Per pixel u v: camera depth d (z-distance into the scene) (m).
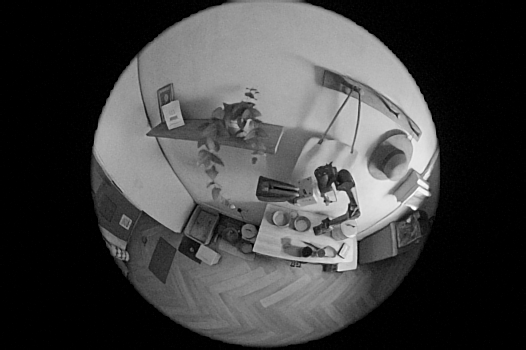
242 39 0.236
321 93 0.343
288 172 0.687
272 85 0.373
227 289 0.892
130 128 0.456
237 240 1.373
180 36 0.169
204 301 0.689
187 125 0.500
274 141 0.397
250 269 1.122
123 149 0.435
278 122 0.486
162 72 0.330
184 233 1.218
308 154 0.502
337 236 0.704
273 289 0.940
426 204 0.373
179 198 1.285
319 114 0.407
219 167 0.832
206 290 0.821
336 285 0.876
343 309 0.529
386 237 0.738
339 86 0.286
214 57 0.301
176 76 0.366
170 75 0.356
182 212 1.360
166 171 1.015
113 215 0.634
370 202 0.666
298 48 0.237
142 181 0.699
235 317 0.592
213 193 0.268
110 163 0.312
